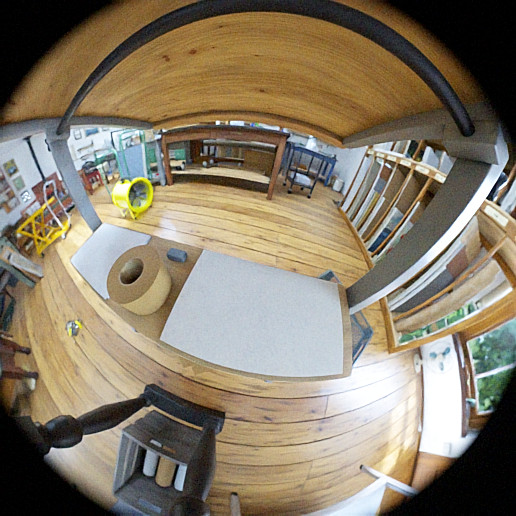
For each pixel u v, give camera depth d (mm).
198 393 365
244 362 120
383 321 670
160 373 380
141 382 312
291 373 114
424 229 63
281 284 196
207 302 162
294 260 974
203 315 150
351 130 151
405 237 94
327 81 53
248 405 357
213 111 221
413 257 79
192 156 1838
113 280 114
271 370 116
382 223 912
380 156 792
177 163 2874
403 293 555
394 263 111
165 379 368
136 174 1245
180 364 441
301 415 312
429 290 364
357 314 659
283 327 153
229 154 3220
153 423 154
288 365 120
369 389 337
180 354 120
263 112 213
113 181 2116
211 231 1056
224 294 173
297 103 137
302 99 118
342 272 967
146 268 137
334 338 144
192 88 103
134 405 140
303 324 157
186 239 961
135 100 81
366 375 411
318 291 195
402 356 424
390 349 479
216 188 1659
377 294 138
